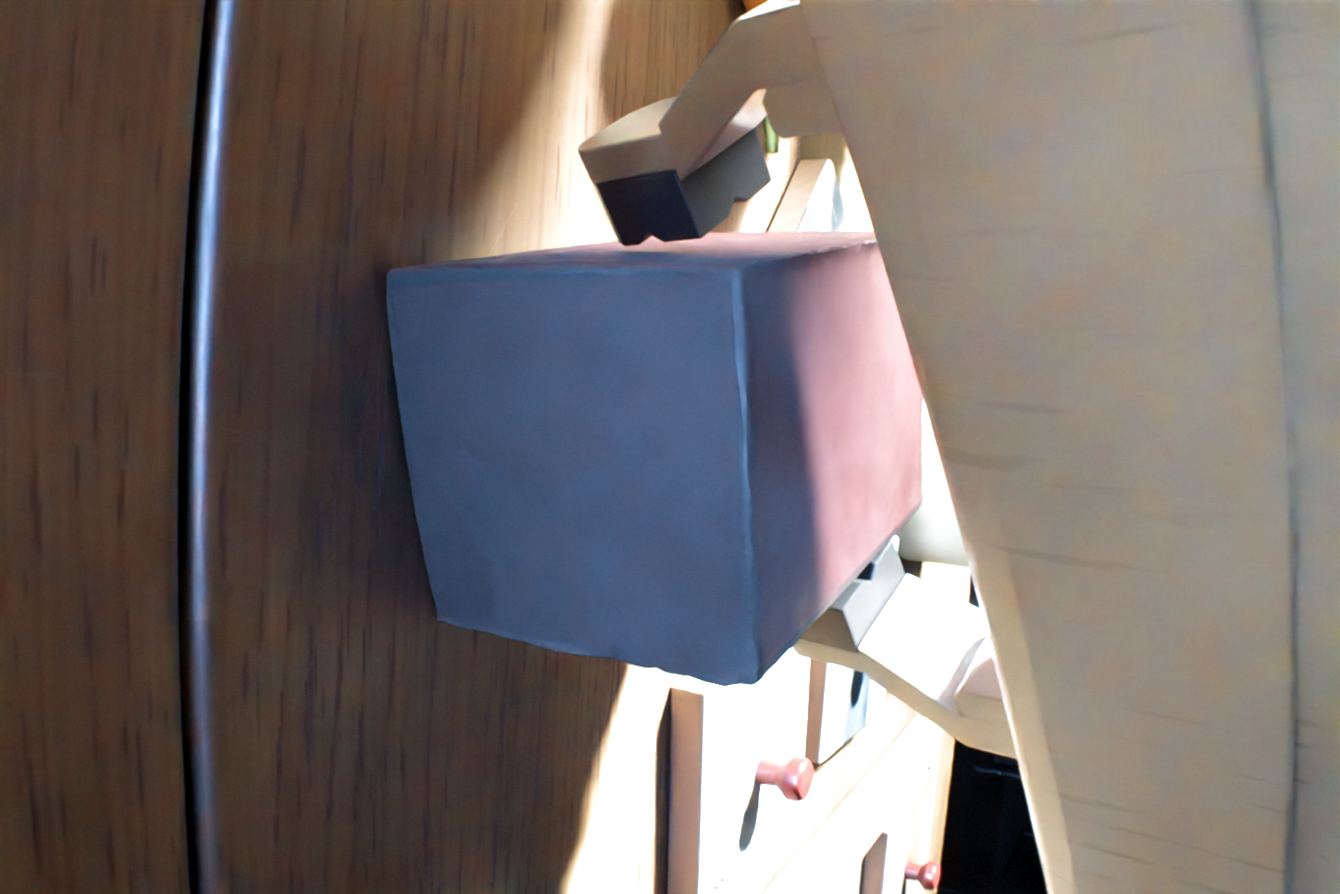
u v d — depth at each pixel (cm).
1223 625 9.8
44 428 8.9
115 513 9.6
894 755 35.8
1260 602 9.3
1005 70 7.7
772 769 22.7
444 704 14.4
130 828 9.9
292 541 11.7
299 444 11.7
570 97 15.9
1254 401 8.1
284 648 11.7
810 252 11.9
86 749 9.4
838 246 12.7
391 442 13.1
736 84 10.4
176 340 10.1
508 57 14.5
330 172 11.7
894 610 16.2
